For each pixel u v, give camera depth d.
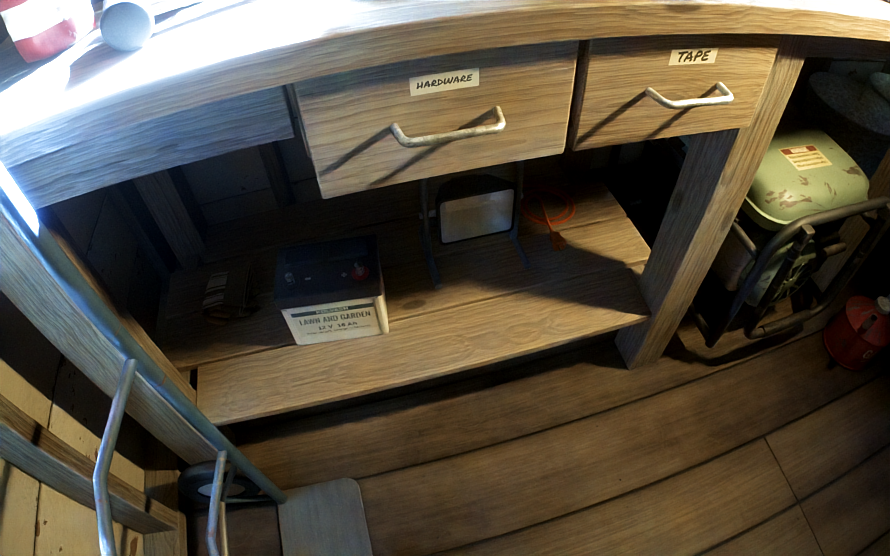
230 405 0.900
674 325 1.042
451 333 0.987
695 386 1.119
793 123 0.977
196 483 0.862
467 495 0.996
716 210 0.763
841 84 1.218
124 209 1.129
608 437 1.058
